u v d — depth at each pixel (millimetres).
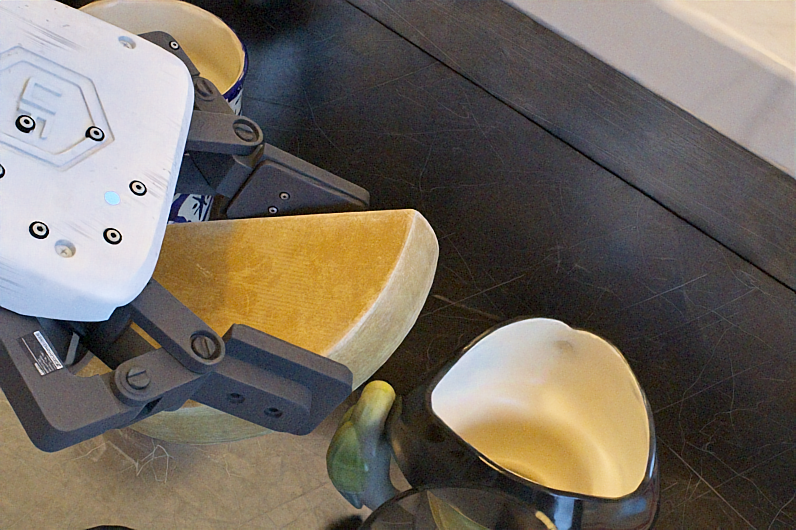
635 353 596
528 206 658
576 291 619
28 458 507
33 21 361
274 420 367
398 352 575
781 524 539
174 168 359
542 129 705
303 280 396
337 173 654
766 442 570
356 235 400
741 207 641
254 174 403
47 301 324
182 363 346
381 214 401
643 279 632
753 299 634
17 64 348
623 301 619
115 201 339
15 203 322
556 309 609
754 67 429
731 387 590
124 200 341
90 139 346
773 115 432
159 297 348
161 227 345
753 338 615
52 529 486
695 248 654
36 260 318
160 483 508
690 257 649
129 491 503
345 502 515
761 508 543
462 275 615
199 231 419
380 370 566
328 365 364
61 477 503
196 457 519
